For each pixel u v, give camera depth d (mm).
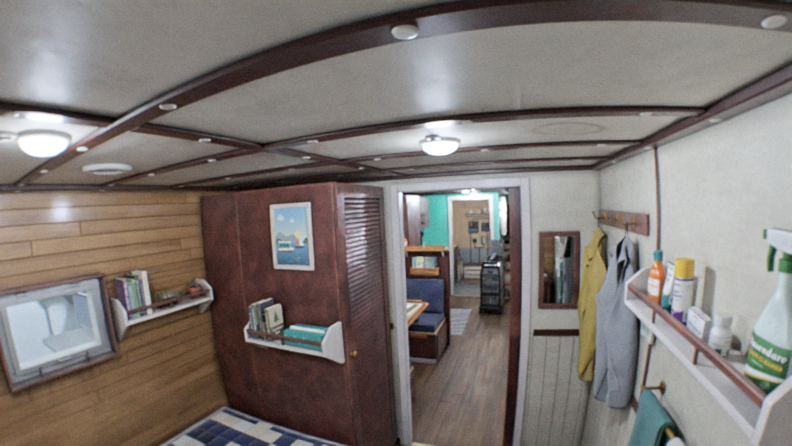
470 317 5241
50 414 919
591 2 243
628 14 251
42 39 199
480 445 2208
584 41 343
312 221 1660
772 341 306
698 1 202
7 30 163
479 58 414
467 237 8273
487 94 568
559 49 372
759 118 410
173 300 1573
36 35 190
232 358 1948
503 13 279
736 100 417
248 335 1664
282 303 1763
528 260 1912
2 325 794
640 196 1125
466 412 2676
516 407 1991
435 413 2699
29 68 234
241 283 1858
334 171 1692
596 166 1597
